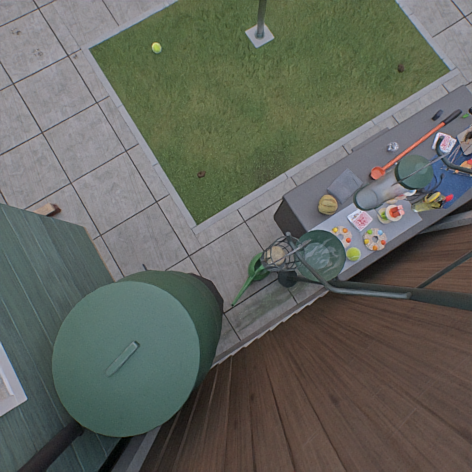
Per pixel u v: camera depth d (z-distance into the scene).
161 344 0.861
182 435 1.070
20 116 2.142
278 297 1.946
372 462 0.514
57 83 2.178
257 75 2.175
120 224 2.023
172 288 0.979
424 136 1.473
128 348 0.835
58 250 1.521
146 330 0.864
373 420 0.607
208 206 2.022
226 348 1.901
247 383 1.177
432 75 2.175
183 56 2.206
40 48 2.220
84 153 2.098
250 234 2.008
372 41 2.218
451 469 0.435
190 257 1.989
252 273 1.799
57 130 2.124
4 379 0.855
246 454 0.737
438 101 1.520
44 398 0.941
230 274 1.969
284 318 1.781
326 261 1.009
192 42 2.224
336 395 0.744
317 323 1.375
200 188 2.056
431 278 0.508
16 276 1.138
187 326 0.880
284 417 0.805
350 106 2.142
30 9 2.265
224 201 2.042
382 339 0.886
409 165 0.580
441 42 2.213
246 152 2.093
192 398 1.410
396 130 1.498
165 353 0.858
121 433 0.839
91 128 2.125
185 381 0.856
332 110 2.138
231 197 2.045
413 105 2.143
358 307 1.257
